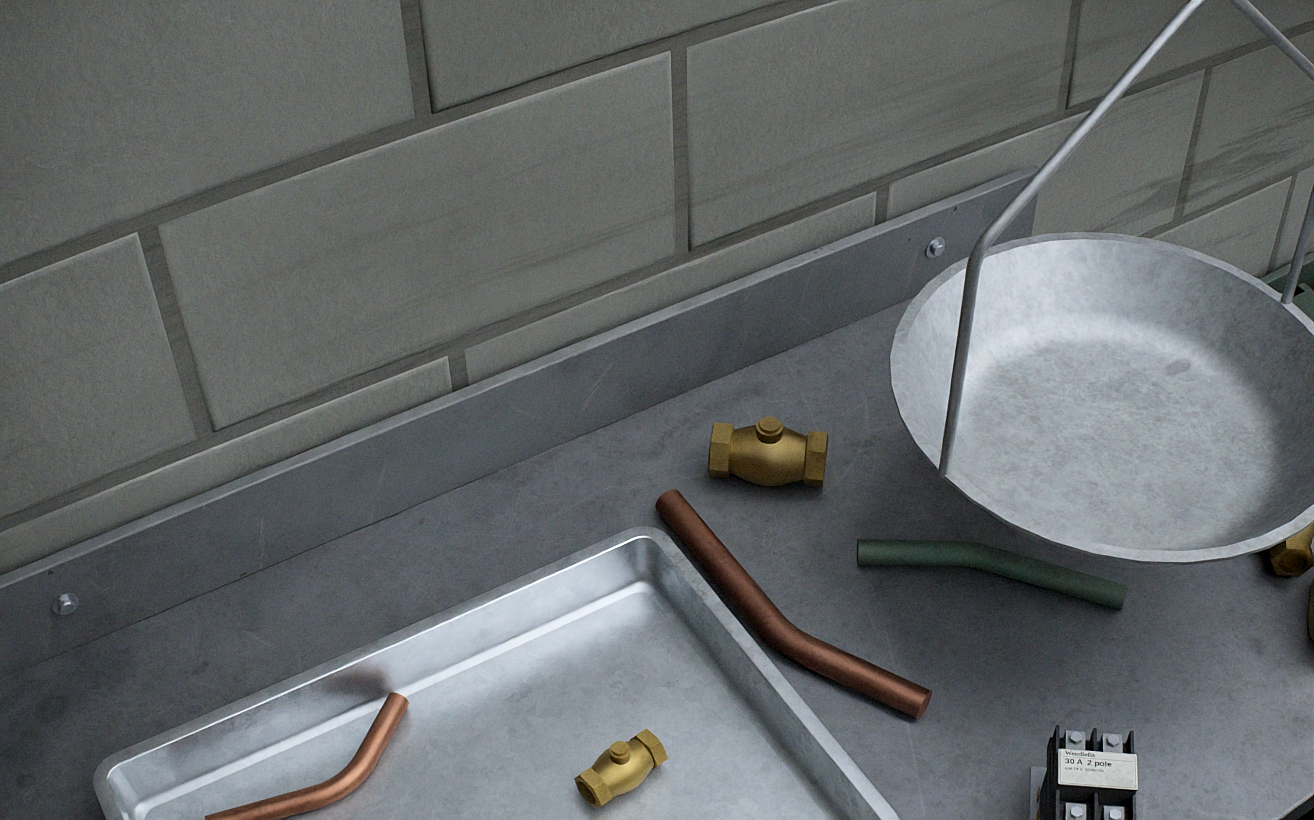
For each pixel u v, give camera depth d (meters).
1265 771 1.051
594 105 1.137
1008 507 1.070
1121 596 1.148
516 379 1.225
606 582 1.166
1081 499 1.076
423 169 1.091
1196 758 1.062
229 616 1.168
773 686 1.058
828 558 1.205
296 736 1.081
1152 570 1.189
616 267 1.246
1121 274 1.193
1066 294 1.197
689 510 1.214
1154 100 1.487
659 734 1.085
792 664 1.133
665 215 1.241
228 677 1.127
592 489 1.261
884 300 1.407
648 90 1.155
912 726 1.091
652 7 1.110
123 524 1.132
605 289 1.257
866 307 1.400
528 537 1.225
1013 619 1.158
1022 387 1.158
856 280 1.370
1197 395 1.149
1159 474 1.092
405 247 1.124
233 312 1.076
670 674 1.123
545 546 1.218
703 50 1.160
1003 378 1.166
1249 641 1.135
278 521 1.180
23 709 1.102
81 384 1.041
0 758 1.069
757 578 1.192
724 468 1.239
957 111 1.348
